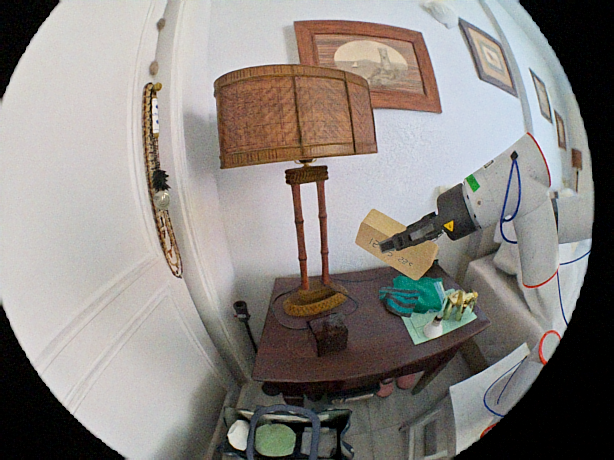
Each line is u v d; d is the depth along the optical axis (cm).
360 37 57.9
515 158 11.6
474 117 60.8
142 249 38.0
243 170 75.5
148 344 30.2
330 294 61.0
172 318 42.6
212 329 63.3
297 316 56.3
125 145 33.7
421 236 22.7
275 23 60.3
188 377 38.3
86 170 22.9
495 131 60.0
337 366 36.1
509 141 59.1
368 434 33.5
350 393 53.7
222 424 38.3
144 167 40.9
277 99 38.8
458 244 75.4
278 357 41.2
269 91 38.1
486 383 13.3
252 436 22.7
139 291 33.7
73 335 11.5
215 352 58.6
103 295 22.9
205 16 56.3
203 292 58.9
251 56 64.9
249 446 19.1
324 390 41.7
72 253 18.1
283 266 83.3
